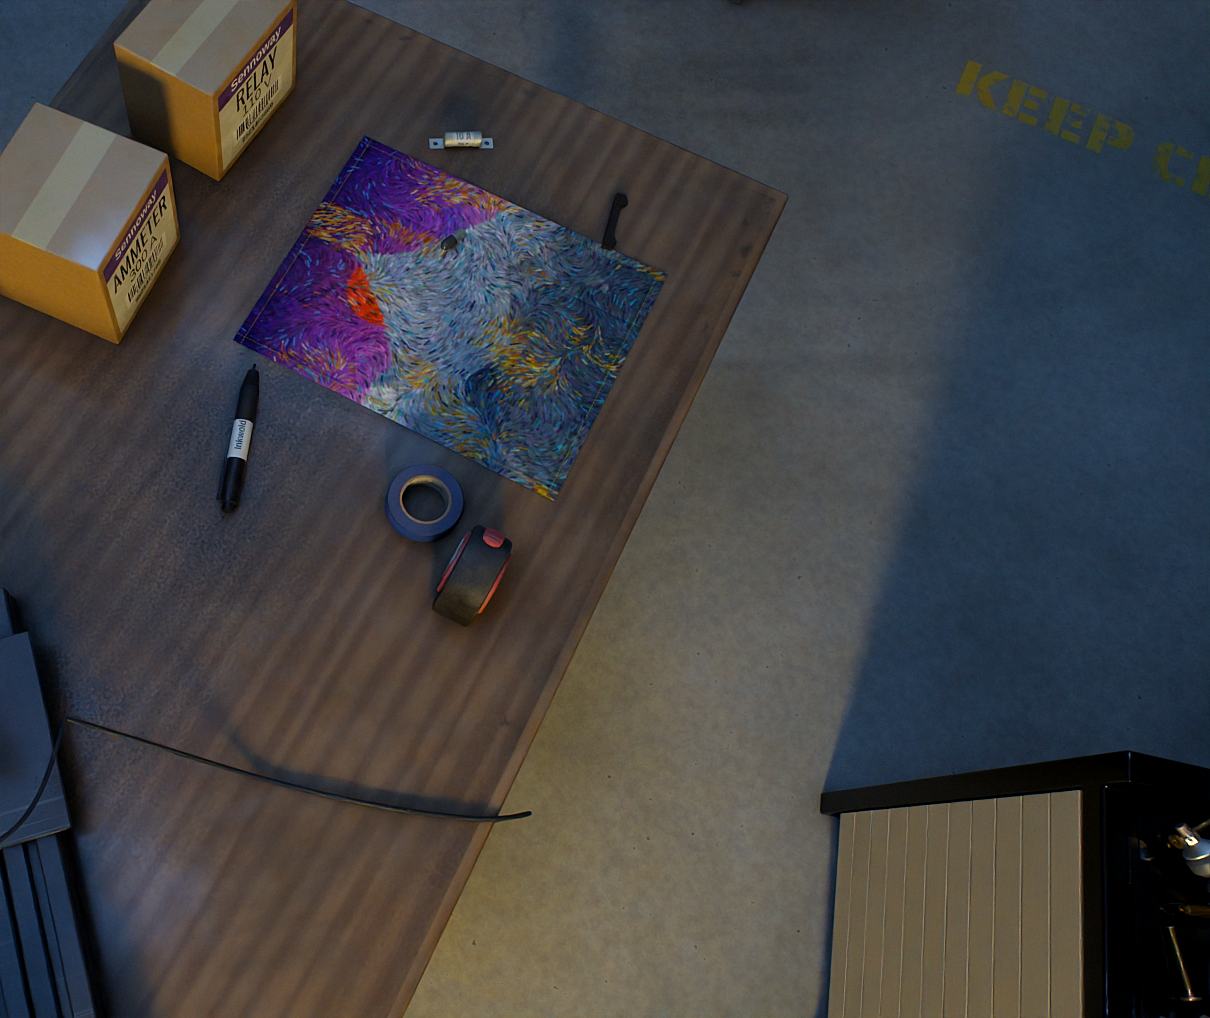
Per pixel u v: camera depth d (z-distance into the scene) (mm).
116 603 878
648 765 1670
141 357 953
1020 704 1710
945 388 1893
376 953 794
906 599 1764
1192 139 2078
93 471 916
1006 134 2075
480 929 1588
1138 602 1768
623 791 1656
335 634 872
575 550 899
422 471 900
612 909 1600
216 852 815
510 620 878
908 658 1732
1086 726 1700
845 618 1752
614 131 1040
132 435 927
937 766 1676
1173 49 2150
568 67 2113
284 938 796
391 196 1011
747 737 1686
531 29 2143
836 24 2158
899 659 1731
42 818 777
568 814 1644
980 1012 1189
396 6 2157
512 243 996
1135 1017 1012
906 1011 1323
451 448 927
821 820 1646
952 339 1925
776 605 1758
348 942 796
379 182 1016
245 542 897
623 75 2109
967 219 2010
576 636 875
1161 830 1067
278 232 997
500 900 1601
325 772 836
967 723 1699
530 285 981
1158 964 1026
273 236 996
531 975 1568
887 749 1683
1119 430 1871
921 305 1948
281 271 982
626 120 2073
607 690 1708
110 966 788
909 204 2019
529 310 973
